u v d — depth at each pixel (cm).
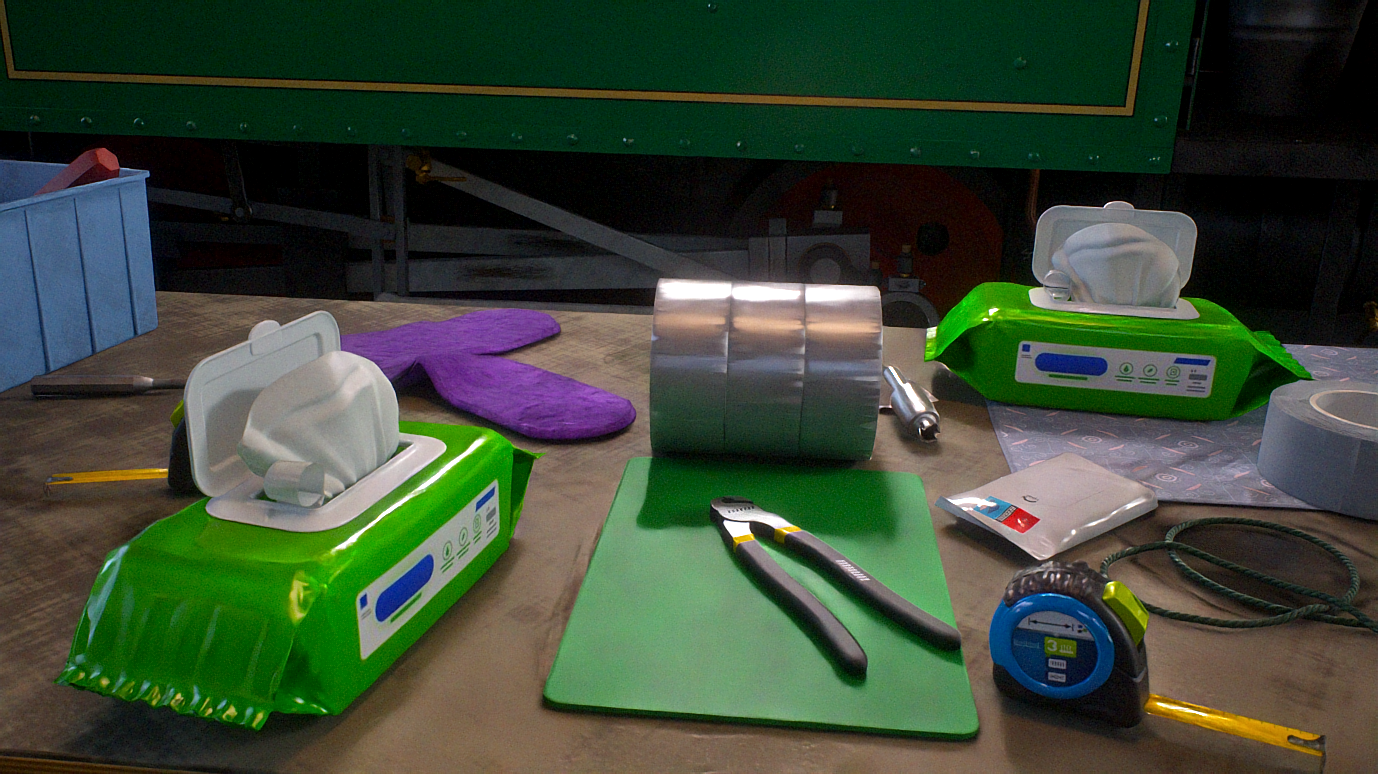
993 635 53.9
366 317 113.9
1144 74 209.5
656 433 78.4
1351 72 264.9
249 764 49.7
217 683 48.2
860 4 210.4
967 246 292.9
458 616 61.5
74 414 87.4
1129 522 74.2
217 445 55.8
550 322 110.1
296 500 53.4
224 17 222.0
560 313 116.9
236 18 221.9
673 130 220.5
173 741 51.0
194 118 228.3
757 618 61.0
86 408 88.9
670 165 292.6
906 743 52.1
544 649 58.7
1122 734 53.1
